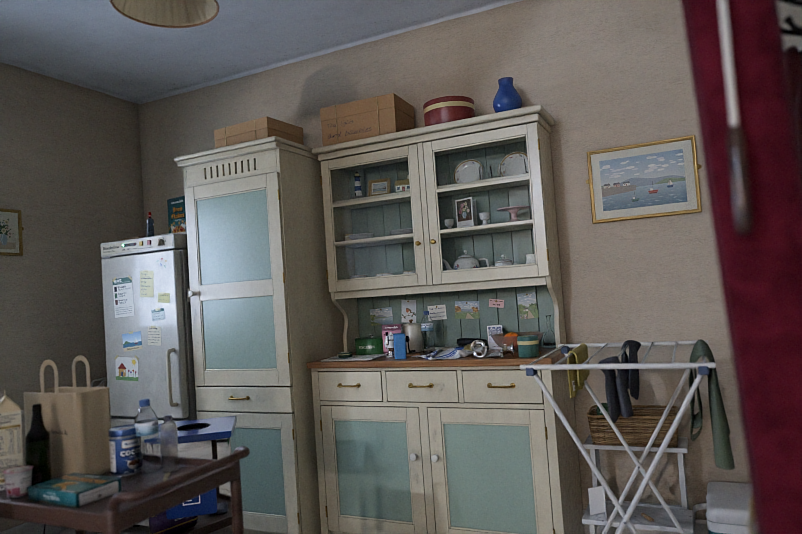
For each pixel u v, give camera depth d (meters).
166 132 4.025
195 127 3.917
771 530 0.804
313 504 2.969
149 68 3.586
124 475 1.708
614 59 2.826
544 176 2.735
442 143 2.882
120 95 3.995
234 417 2.696
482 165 3.059
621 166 2.805
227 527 2.402
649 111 2.759
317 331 3.125
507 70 3.043
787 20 1.058
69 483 1.543
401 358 2.804
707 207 2.655
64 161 3.605
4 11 2.808
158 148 4.054
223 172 3.107
